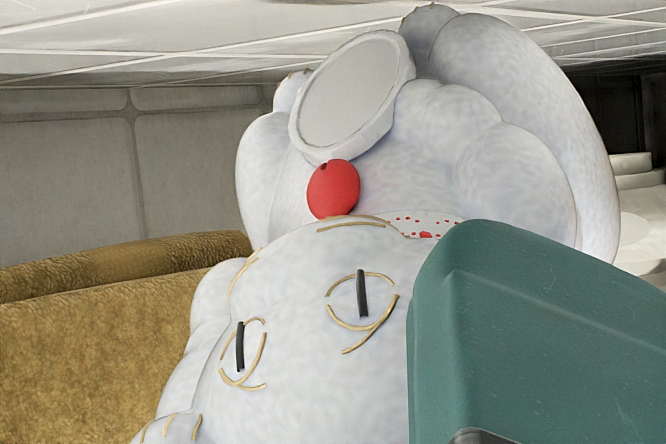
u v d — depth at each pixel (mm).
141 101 556
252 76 550
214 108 602
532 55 215
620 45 616
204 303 200
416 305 132
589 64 806
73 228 515
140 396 391
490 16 220
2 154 483
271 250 165
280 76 571
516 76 209
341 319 153
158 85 548
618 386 118
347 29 364
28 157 495
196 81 546
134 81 505
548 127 209
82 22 281
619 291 142
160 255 478
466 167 186
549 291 134
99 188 529
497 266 133
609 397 116
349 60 225
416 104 197
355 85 214
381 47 221
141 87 551
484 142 187
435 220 179
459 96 194
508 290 126
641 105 1197
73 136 517
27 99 496
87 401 375
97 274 447
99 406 377
